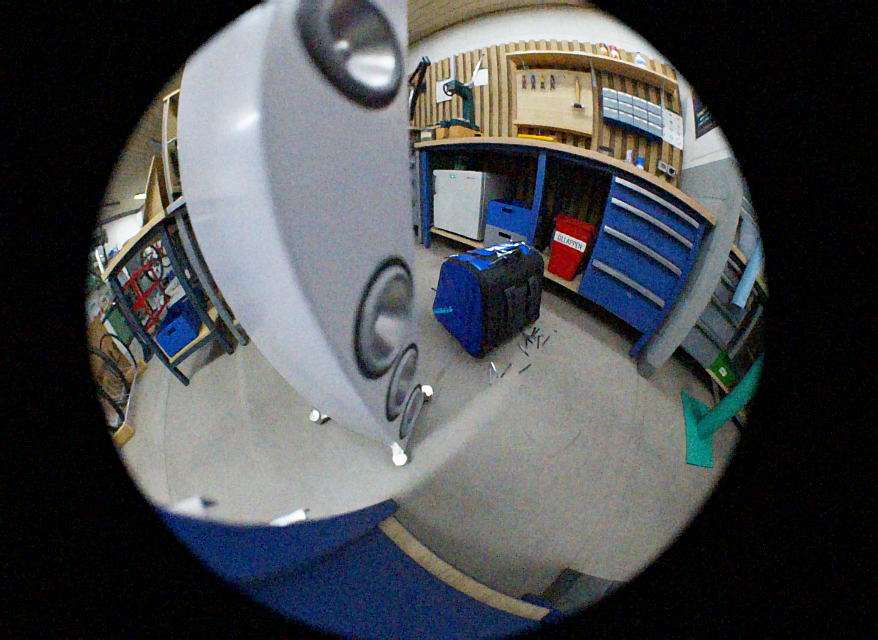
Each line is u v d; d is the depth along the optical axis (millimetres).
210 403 491
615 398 540
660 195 307
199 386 535
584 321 936
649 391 492
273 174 66
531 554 178
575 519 229
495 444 517
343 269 147
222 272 166
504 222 1086
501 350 827
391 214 200
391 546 177
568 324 926
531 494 356
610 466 328
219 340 672
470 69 881
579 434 476
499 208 1062
